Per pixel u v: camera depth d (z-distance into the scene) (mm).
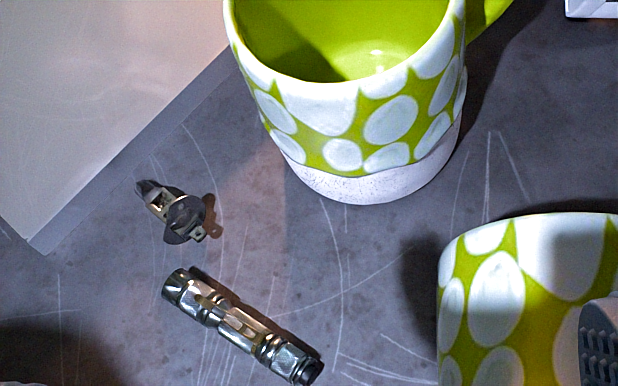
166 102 387
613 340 101
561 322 248
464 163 367
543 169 360
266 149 388
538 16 390
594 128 363
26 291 381
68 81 401
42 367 364
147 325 363
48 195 378
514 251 262
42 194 379
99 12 415
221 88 406
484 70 384
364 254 359
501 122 372
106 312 369
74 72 403
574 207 350
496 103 376
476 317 265
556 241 258
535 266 257
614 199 349
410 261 354
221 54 394
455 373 268
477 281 268
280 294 358
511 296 258
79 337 367
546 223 262
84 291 375
